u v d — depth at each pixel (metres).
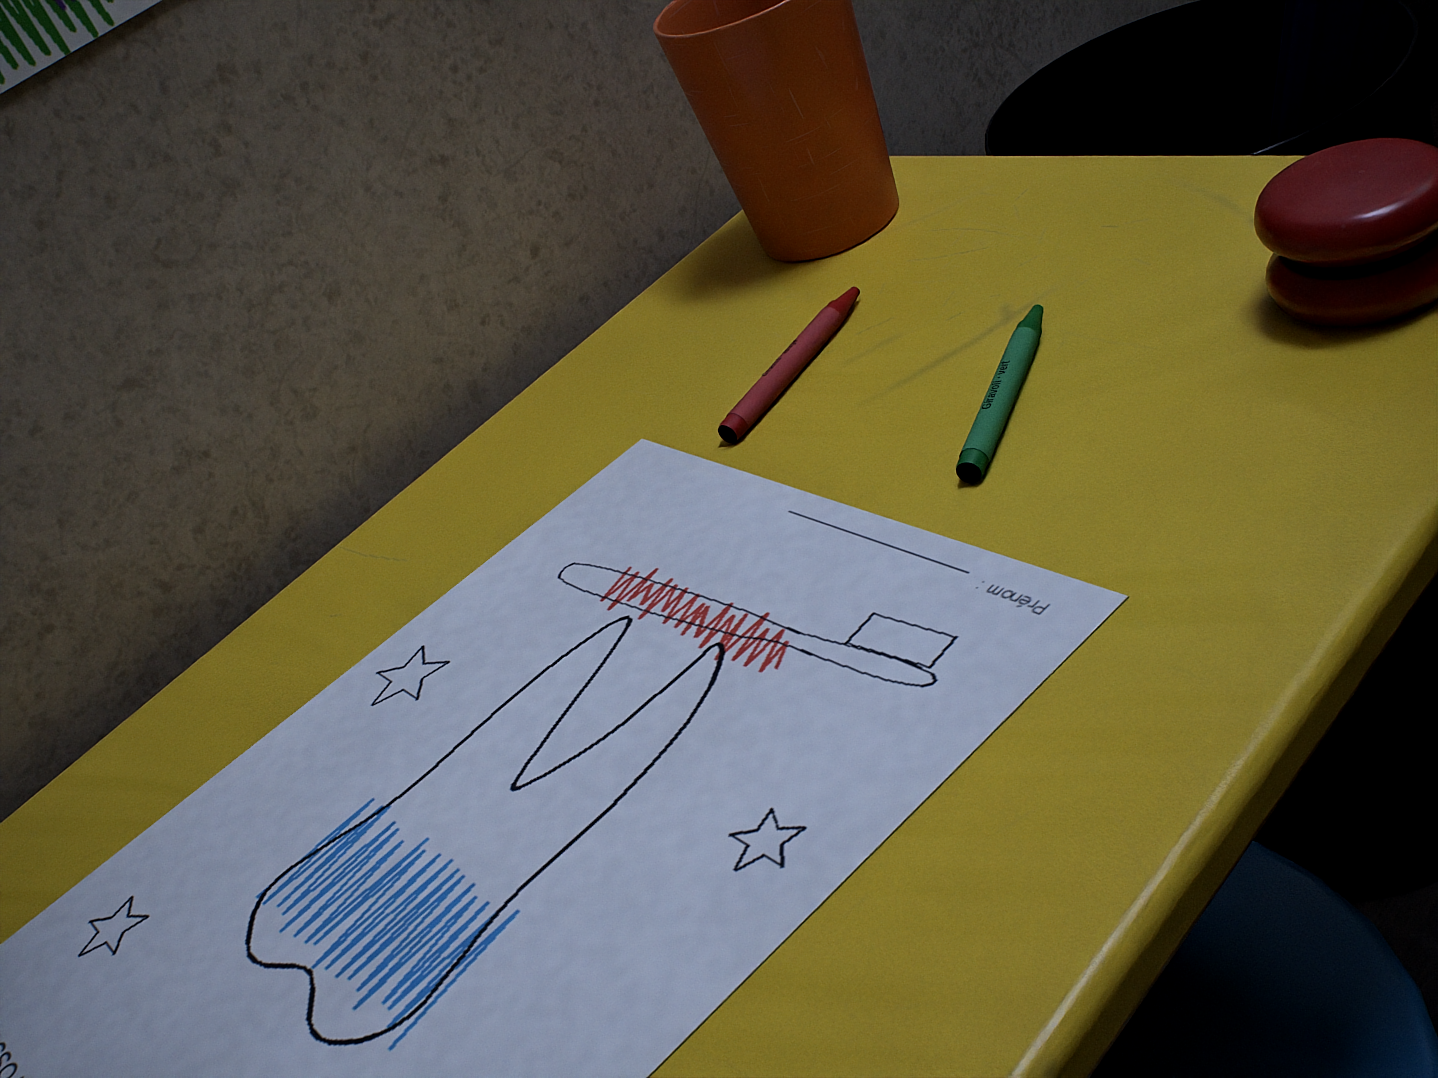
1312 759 0.830
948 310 0.548
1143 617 0.389
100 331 0.530
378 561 0.559
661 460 0.539
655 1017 0.346
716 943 0.356
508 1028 0.359
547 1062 0.347
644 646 0.457
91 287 0.526
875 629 0.423
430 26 0.594
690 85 0.588
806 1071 0.320
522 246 0.640
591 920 0.377
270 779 0.475
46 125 0.507
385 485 0.616
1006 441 0.472
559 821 0.410
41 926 0.459
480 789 0.433
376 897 0.413
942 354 0.526
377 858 0.426
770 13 0.557
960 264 0.572
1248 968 0.553
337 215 0.582
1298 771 0.354
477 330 0.632
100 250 0.526
